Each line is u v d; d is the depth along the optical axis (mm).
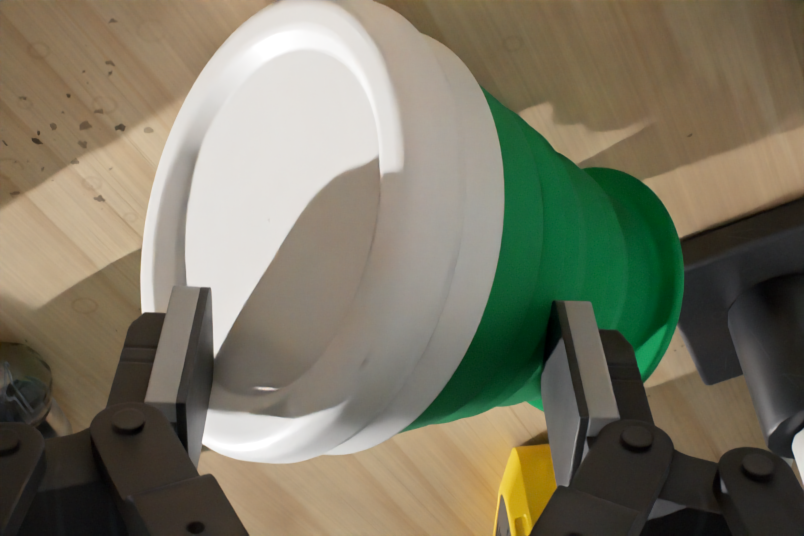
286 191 231
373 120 214
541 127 286
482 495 417
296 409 211
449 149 204
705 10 263
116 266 308
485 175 212
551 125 286
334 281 215
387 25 214
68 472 189
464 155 208
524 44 266
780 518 181
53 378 342
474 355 221
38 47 252
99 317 323
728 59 275
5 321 320
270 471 391
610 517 172
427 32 261
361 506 415
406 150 201
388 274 199
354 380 204
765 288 322
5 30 248
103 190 287
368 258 203
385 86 207
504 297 220
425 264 200
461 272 208
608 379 210
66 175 282
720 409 391
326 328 214
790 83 282
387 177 203
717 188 308
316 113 227
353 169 216
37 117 267
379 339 201
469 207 209
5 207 288
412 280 199
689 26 266
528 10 259
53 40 251
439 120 205
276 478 395
